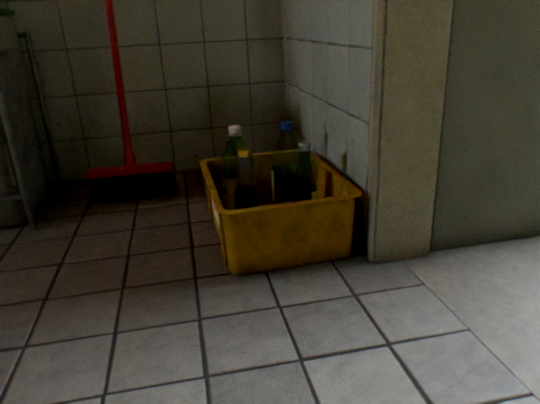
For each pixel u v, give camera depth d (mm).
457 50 921
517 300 888
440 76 912
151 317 889
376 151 948
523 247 1084
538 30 941
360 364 746
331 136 1243
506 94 978
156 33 1582
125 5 1533
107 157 1696
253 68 1689
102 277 1040
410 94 913
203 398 691
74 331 858
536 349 758
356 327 834
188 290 973
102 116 1642
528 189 1078
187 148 1744
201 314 892
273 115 1766
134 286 1001
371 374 724
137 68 1609
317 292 945
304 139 1522
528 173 1062
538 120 1017
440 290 931
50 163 1663
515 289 923
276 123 1780
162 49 1604
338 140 1191
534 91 989
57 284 1020
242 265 1008
